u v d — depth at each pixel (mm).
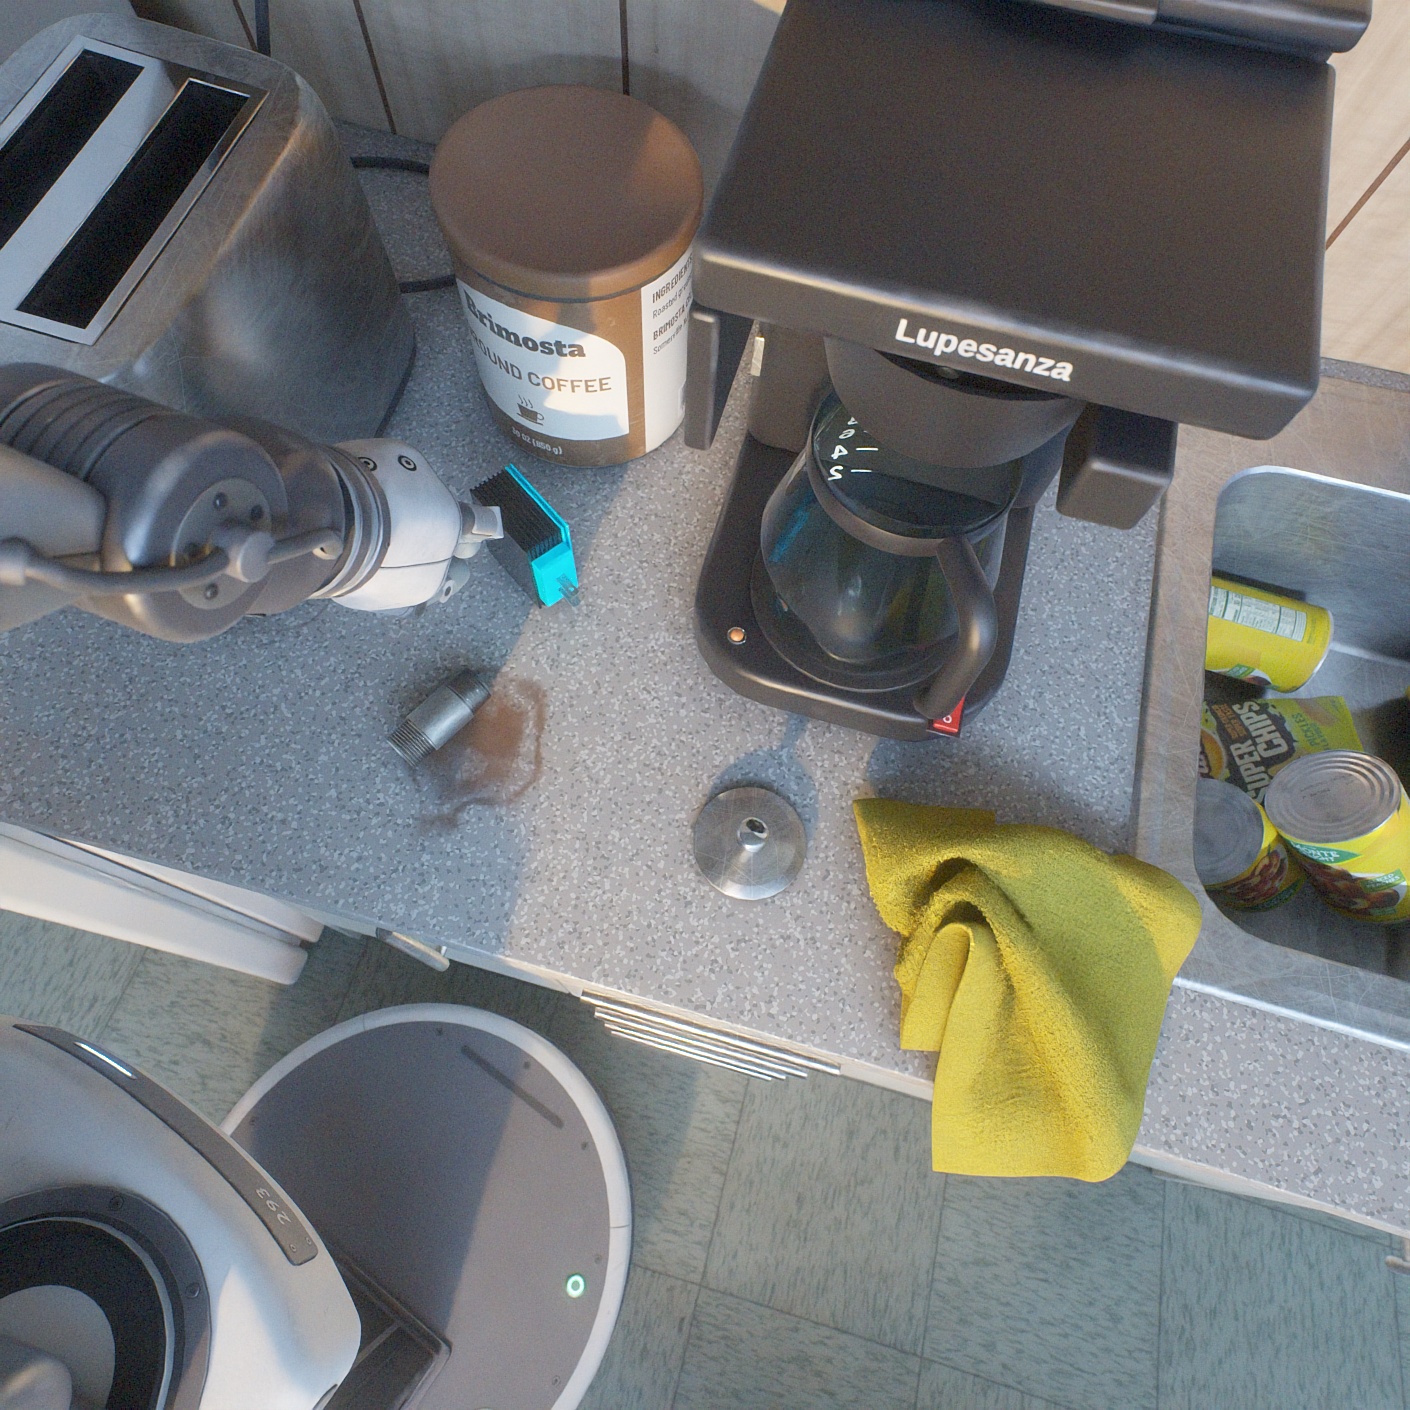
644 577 611
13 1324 391
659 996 508
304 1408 392
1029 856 498
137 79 488
